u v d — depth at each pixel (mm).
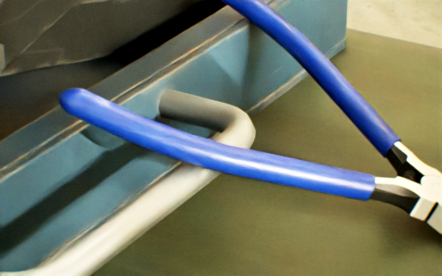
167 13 496
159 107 440
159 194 379
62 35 441
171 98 438
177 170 391
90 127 408
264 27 477
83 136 405
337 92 454
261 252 415
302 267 407
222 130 429
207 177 396
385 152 438
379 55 557
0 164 383
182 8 505
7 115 495
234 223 431
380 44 568
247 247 418
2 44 390
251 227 429
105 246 357
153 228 428
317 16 532
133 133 385
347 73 540
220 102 435
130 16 475
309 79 535
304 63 466
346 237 423
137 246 418
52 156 393
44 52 435
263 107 509
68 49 446
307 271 405
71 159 403
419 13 2108
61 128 404
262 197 447
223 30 476
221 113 428
